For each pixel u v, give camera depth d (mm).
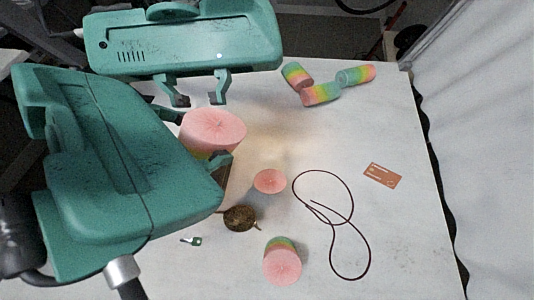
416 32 993
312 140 498
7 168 1192
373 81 590
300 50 1812
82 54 376
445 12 450
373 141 494
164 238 396
